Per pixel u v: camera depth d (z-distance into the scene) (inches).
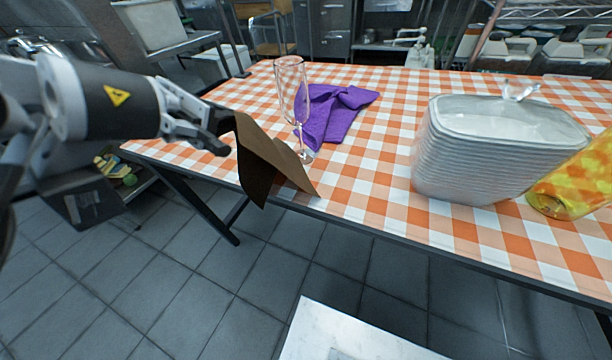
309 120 20.94
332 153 18.24
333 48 113.78
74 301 38.81
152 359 31.99
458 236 12.04
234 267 41.27
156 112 6.05
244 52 77.28
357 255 41.26
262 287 38.26
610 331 24.94
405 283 37.07
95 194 5.63
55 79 4.43
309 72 33.18
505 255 11.10
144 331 34.66
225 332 33.78
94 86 4.85
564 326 31.37
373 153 17.86
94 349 33.39
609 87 23.10
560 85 24.22
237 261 42.10
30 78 5.08
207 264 42.09
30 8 35.48
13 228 3.96
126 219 45.99
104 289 39.99
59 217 53.74
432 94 24.86
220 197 54.78
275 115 23.87
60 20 34.50
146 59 39.60
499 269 10.86
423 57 53.82
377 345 17.91
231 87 30.95
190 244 45.57
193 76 126.60
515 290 35.13
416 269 38.62
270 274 39.82
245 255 42.89
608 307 9.68
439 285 36.47
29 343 34.59
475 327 32.01
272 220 48.53
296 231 46.03
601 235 11.50
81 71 4.75
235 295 37.61
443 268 38.42
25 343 34.62
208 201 54.08
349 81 29.44
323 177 16.22
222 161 18.52
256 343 32.49
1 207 4.03
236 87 30.81
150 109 5.89
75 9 30.83
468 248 11.51
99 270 42.78
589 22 72.40
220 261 42.35
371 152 17.97
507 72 29.55
